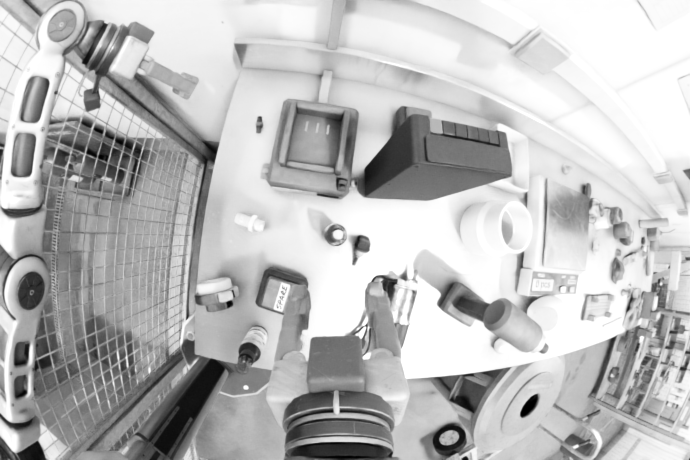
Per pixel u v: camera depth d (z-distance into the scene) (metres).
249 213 0.480
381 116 0.515
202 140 1.109
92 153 1.163
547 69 0.274
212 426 1.263
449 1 0.238
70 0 0.083
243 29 0.394
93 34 0.134
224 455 1.253
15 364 0.108
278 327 0.476
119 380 1.119
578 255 0.484
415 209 0.514
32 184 0.144
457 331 0.515
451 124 0.260
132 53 0.184
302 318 0.222
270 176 0.438
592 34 0.183
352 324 0.491
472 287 0.522
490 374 0.801
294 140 0.444
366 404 0.115
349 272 0.495
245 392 1.059
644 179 0.476
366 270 0.498
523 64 0.345
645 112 0.236
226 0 0.309
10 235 0.121
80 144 0.958
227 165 0.478
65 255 1.189
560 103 0.402
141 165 1.293
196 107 0.756
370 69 0.460
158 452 0.404
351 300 0.493
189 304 1.297
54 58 0.109
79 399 0.742
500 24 0.244
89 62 0.156
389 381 0.135
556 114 0.448
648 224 0.586
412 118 0.258
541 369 0.721
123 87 0.475
